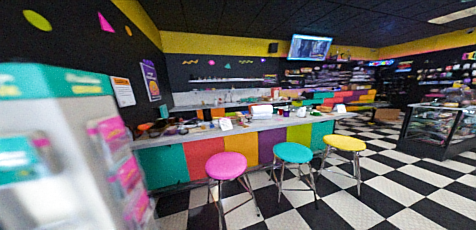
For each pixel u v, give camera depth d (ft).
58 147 1.013
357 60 14.088
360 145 3.649
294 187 4.208
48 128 0.969
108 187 1.300
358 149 3.546
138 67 4.594
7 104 0.876
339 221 3.108
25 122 0.923
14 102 0.884
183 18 6.991
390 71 14.170
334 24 8.456
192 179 4.232
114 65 3.276
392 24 8.809
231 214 3.394
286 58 11.360
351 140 3.974
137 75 4.427
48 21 1.908
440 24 9.128
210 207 3.622
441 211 3.242
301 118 4.497
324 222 3.100
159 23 7.396
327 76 13.306
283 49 11.138
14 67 0.836
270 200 3.764
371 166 5.098
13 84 0.852
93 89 1.279
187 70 9.221
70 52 2.172
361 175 4.625
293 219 3.200
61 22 2.098
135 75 4.287
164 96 7.247
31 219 1.070
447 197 3.619
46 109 0.941
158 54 7.331
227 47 9.688
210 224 3.165
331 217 3.210
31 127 0.939
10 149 0.865
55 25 1.998
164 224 3.212
